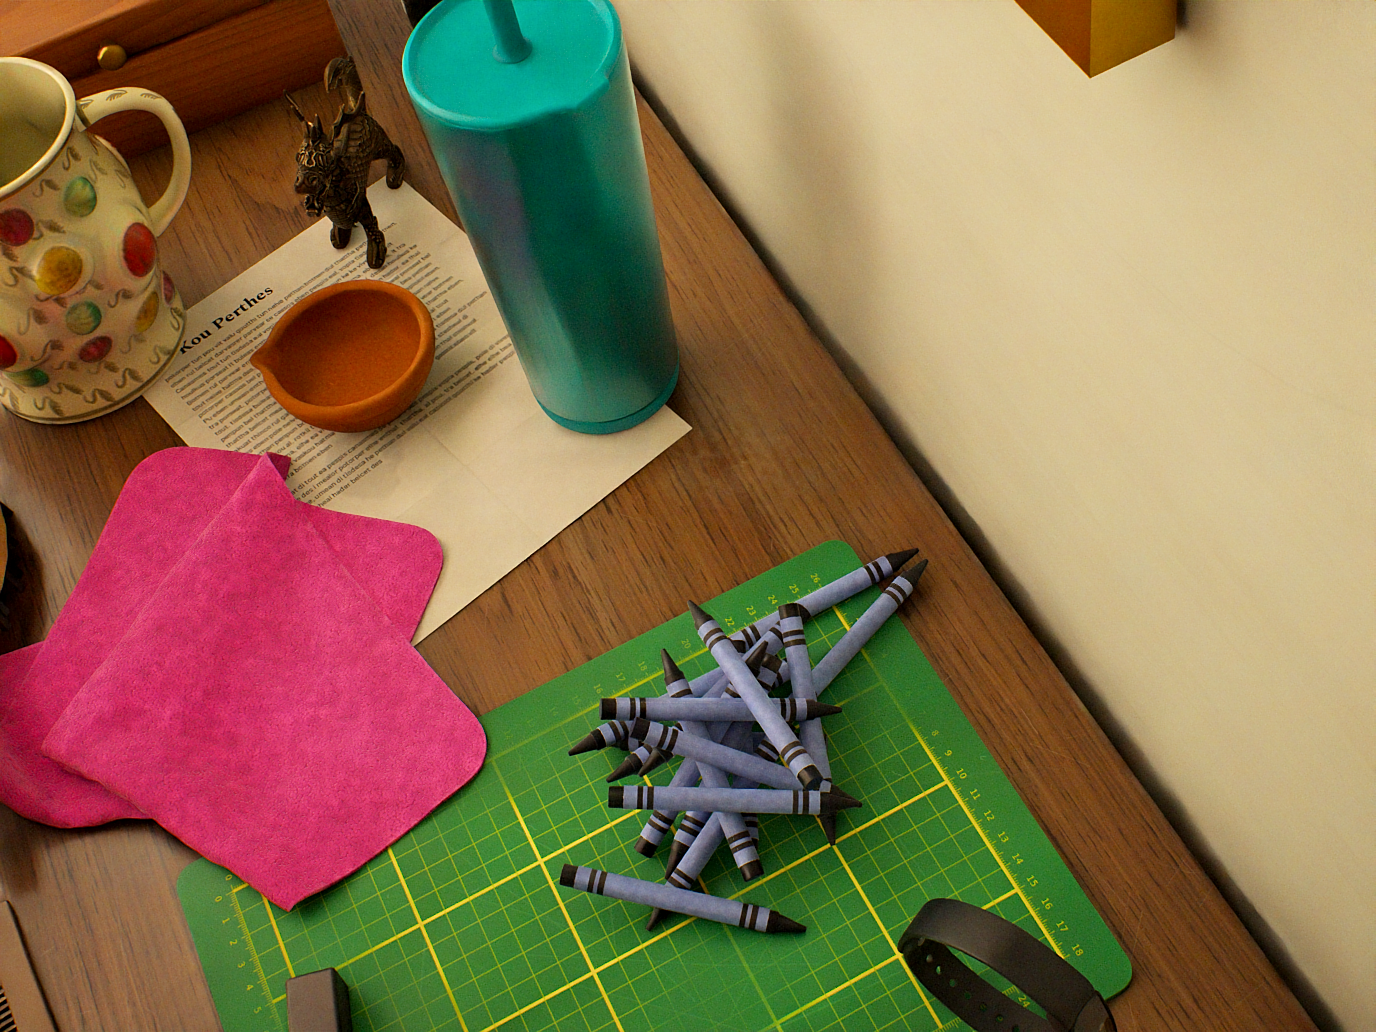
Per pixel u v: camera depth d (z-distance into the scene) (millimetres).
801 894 715
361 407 848
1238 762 651
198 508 865
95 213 841
